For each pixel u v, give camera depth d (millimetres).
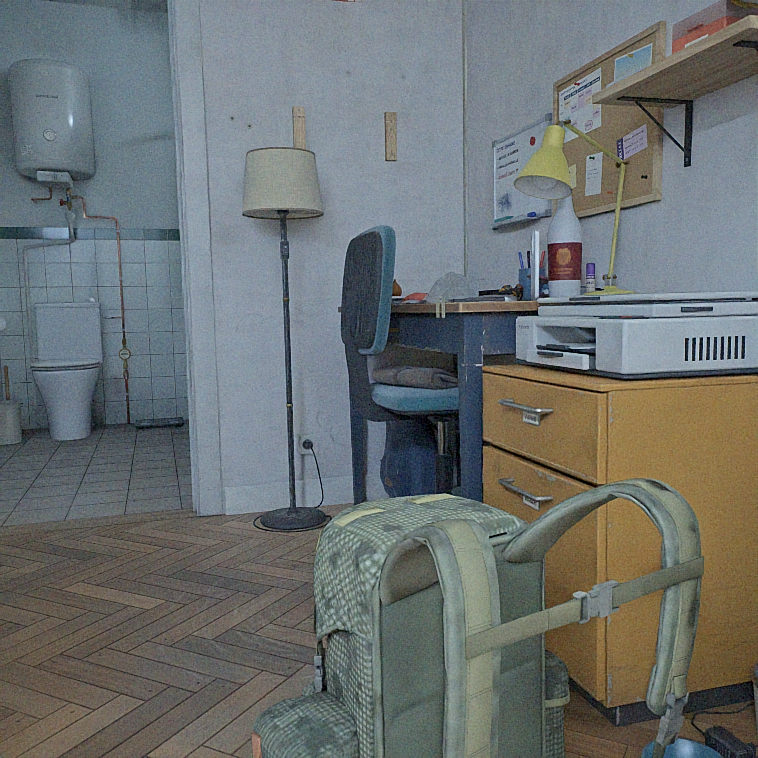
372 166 2745
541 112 2286
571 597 1326
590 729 1297
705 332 1278
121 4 4673
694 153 1660
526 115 2376
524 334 1601
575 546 1304
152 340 4960
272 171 2363
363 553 831
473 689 631
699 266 1660
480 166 2721
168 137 4882
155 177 4881
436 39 2771
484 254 2723
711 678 1327
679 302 1264
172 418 4970
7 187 4642
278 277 2683
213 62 2554
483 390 1640
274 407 2722
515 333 1723
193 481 2704
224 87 2572
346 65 2685
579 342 1586
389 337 2236
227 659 1581
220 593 1948
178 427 4733
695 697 1346
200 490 2656
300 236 2692
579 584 1298
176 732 1314
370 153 2739
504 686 917
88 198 4778
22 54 4602
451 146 2826
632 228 1882
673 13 1707
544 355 1474
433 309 1793
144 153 4849
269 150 2366
